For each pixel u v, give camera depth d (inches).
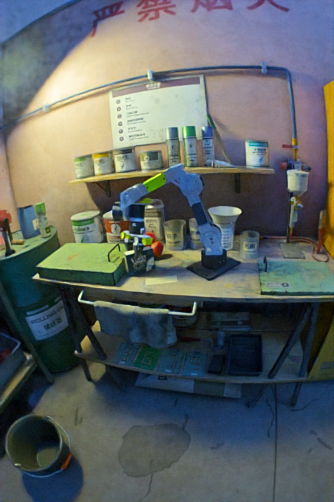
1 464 24.35
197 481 26.47
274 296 27.72
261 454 29.60
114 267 34.17
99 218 47.27
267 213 44.68
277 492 21.27
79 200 53.60
